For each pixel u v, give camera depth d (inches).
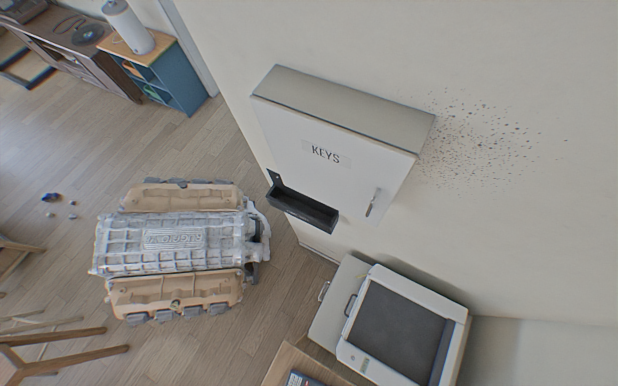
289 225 79.32
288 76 14.79
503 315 37.29
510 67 9.43
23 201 89.91
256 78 17.54
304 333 61.44
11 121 107.69
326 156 15.72
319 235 52.79
